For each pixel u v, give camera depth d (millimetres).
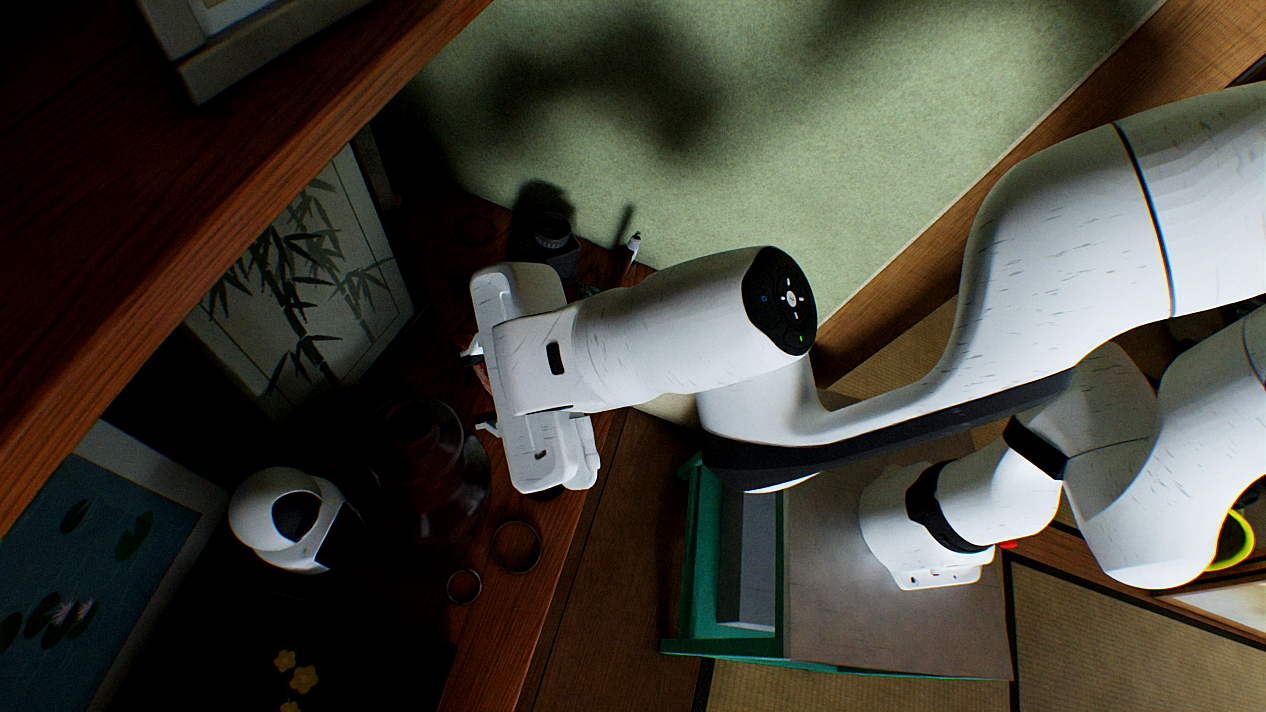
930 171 618
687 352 316
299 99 236
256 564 538
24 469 150
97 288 171
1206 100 216
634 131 687
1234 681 1468
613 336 348
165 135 207
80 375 161
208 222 195
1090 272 240
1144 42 440
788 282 316
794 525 724
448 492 430
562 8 578
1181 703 1372
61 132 194
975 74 515
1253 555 1299
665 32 571
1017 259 262
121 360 176
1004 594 1383
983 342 281
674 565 1177
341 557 565
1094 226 235
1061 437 502
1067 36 461
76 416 164
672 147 692
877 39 517
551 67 642
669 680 1059
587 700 1001
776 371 381
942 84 533
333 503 513
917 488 677
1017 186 266
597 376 359
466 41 641
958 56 507
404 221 799
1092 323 251
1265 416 322
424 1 297
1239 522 1235
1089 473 469
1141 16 426
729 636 992
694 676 1075
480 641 565
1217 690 1432
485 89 692
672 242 834
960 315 297
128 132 203
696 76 604
